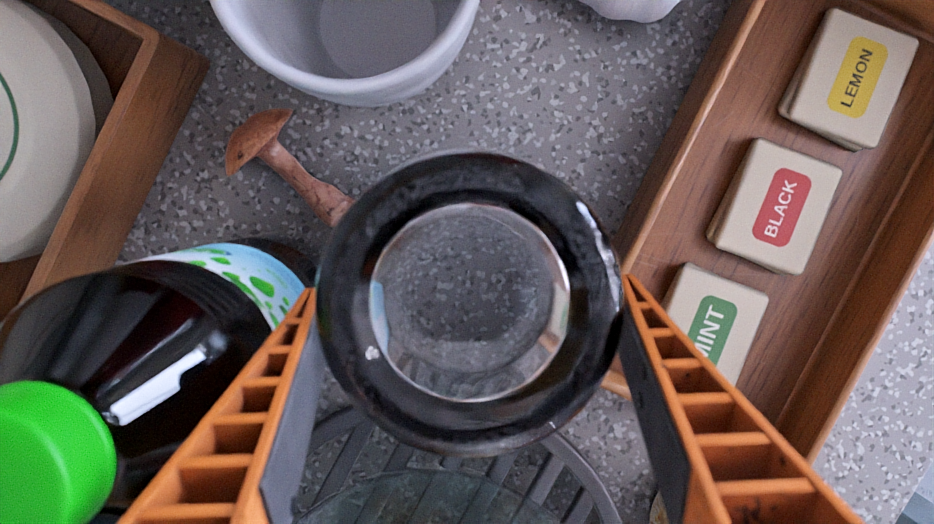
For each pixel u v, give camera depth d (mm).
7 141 265
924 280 321
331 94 212
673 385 141
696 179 309
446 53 214
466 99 309
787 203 299
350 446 305
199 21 304
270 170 311
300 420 143
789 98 301
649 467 327
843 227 313
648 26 308
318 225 314
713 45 301
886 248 304
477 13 306
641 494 328
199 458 122
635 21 307
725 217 301
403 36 300
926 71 307
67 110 269
